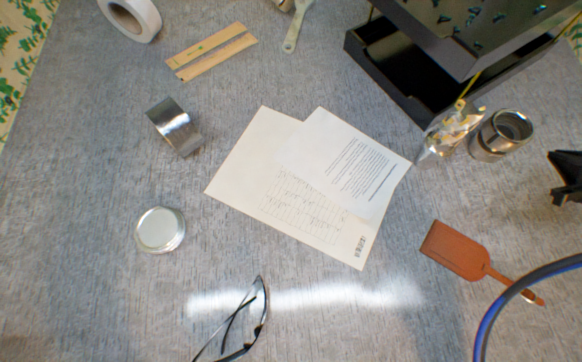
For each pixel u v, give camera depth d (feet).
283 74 1.949
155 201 1.597
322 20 2.152
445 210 1.563
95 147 1.737
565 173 1.227
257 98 1.871
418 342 1.317
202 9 2.210
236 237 1.515
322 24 2.135
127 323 1.358
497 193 1.600
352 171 1.655
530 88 1.886
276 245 1.496
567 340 1.316
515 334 1.327
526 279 0.570
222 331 1.342
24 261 1.475
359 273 1.438
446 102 1.796
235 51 2.012
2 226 1.548
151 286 1.422
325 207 1.574
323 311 1.371
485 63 1.337
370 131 1.765
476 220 1.540
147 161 1.696
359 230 1.522
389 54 1.957
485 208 1.566
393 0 1.446
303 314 1.367
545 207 1.566
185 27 2.135
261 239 1.509
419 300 1.387
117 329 1.348
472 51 1.239
